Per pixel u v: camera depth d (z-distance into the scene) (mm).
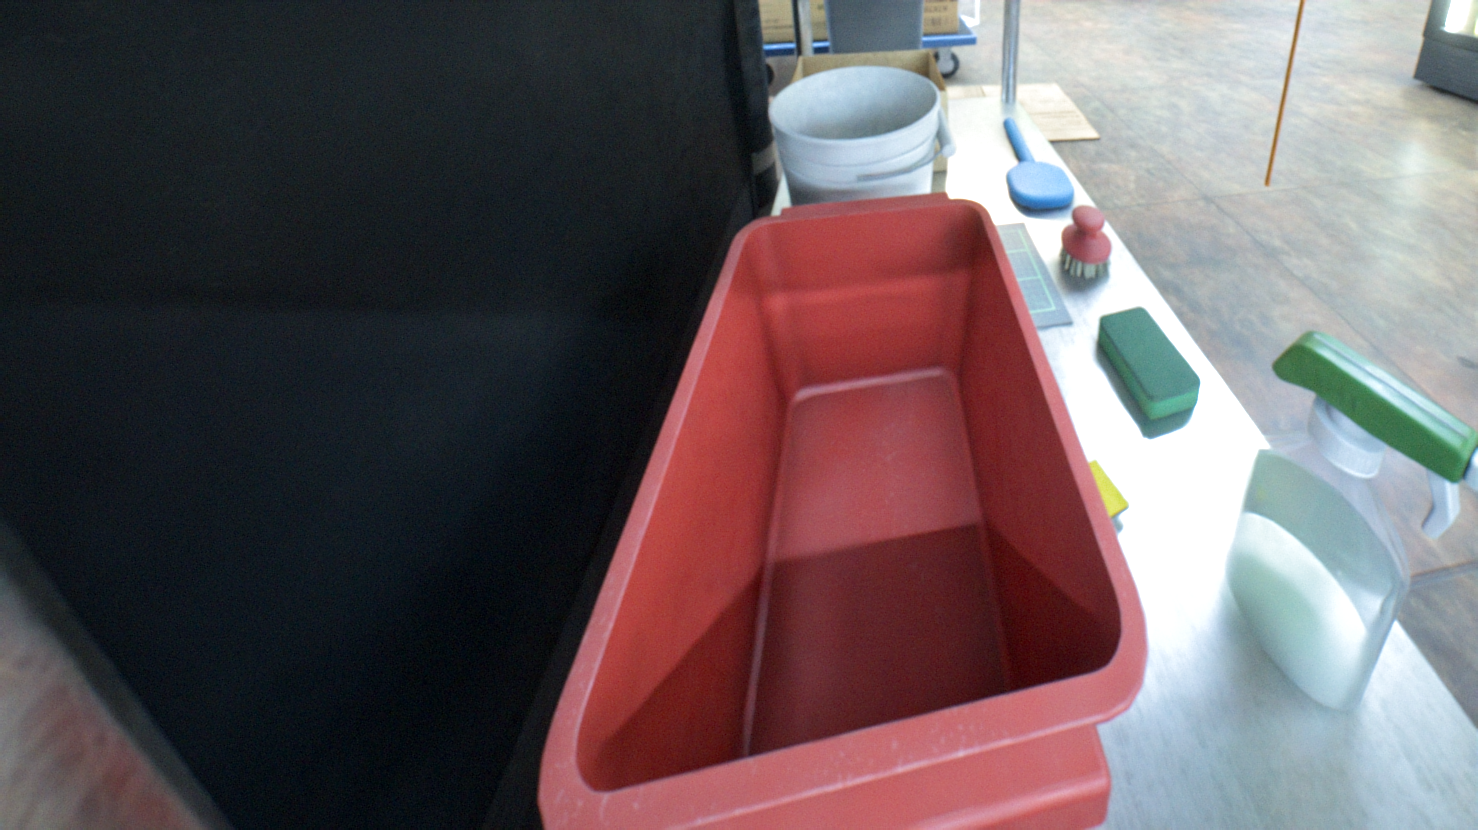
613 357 484
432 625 283
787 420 460
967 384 464
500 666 330
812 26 1704
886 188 564
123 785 82
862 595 347
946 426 456
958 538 377
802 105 701
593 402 448
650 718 224
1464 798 270
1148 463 429
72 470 161
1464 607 481
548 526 382
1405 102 1596
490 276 336
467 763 302
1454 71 1614
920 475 418
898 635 328
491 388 333
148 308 179
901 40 1231
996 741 182
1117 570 227
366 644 248
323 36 240
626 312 512
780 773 176
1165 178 1195
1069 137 1382
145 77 181
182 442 186
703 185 755
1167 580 356
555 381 398
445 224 303
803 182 566
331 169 241
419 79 290
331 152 242
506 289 350
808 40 1045
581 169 445
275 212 218
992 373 402
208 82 198
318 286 234
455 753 294
